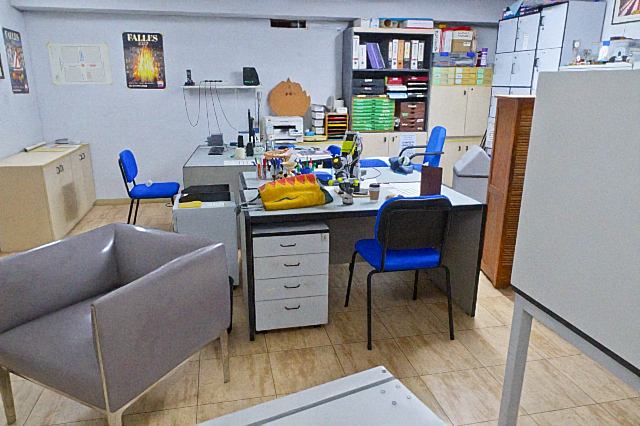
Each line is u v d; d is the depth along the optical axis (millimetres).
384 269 2499
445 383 2249
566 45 4266
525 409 2073
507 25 5044
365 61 5223
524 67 4798
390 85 5456
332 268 3625
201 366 2373
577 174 1179
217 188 3384
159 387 2209
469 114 5636
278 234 2463
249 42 5264
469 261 2849
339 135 5453
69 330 1779
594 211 1133
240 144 4811
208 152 4510
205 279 1960
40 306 1914
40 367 1722
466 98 5570
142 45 5042
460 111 5600
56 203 4067
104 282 2127
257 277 2509
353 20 5378
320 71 5520
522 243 1407
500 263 3232
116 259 2198
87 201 5011
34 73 4901
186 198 3106
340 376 2299
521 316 1458
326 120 5311
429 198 2368
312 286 2594
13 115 4369
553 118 1249
